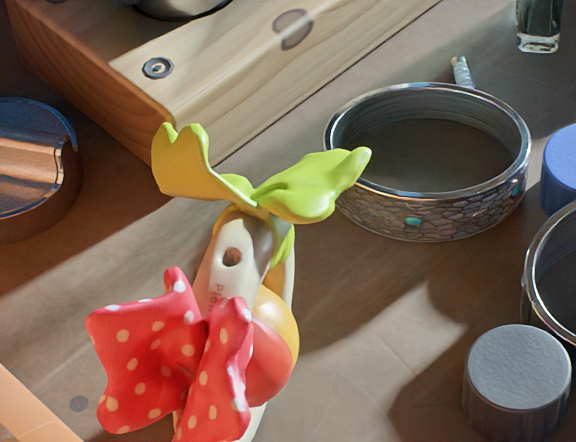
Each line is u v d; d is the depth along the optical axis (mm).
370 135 512
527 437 428
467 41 538
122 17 500
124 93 485
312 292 472
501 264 475
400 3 530
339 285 473
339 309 467
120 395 368
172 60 486
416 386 448
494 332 435
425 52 536
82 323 469
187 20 501
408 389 447
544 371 426
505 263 475
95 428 444
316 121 517
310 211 396
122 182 505
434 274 474
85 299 475
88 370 458
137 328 363
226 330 357
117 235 490
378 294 470
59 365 459
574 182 469
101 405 369
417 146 508
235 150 508
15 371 459
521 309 459
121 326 361
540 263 462
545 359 428
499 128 501
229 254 393
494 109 497
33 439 281
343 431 439
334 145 496
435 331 460
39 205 484
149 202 499
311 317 466
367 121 509
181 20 501
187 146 404
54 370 458
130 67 485
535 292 443
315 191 404
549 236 457
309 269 478
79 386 454
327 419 442
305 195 401
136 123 492
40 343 465
